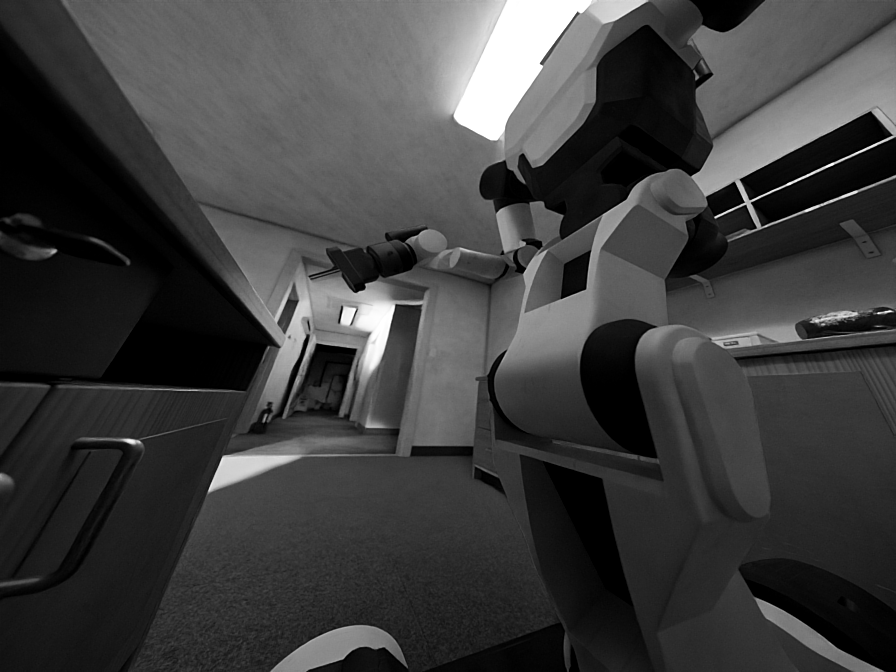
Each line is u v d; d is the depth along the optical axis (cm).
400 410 348.1
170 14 102.6
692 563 13.8
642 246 26.9
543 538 23.1
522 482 24.0
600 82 35.3
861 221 78.7
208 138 152.9
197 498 42.5
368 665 25.0
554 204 43.2
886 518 45.9
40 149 11.4
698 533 13.1
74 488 18.0
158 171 14.0
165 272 20.4
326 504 107.2
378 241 241.1
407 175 168.1
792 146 105.5
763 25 94.4
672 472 14.2
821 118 100.3
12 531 14.9
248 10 100.0
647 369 16.1
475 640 50.1
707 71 39.3
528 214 66.4
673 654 14.5
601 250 25.2
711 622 16.4
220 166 171.7
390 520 97.2
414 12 97.4
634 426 16.6
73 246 11.7
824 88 101.9
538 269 34.8
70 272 13.7
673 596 14.0
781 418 59.4
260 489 118.2
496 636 51.3
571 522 24.9
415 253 56.2
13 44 7.9
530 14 92.0
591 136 37.2
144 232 17.2
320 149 154.7
